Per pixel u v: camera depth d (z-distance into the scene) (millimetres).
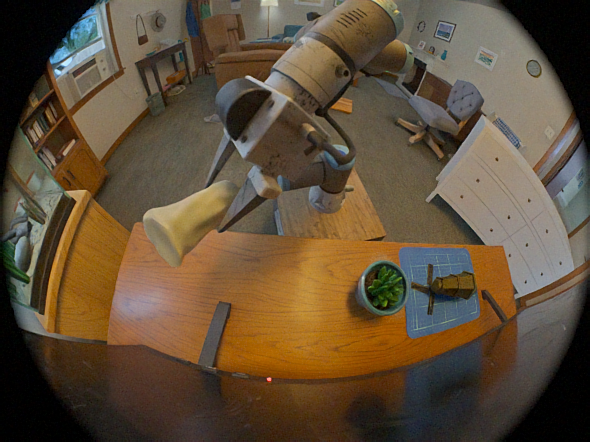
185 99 1886
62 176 558
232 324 305
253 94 111
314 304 338
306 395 145
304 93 128
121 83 1080
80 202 246
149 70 1436
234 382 162
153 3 669
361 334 312
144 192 1095
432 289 337
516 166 530
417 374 159
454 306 336
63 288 175
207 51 2642
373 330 316
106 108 1025
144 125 1582
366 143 1531
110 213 978
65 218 205
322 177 481
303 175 463
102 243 343
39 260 111
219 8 1954
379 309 289
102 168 1006
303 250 392
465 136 1601
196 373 160
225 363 265
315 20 124
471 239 1123
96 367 59
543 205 423
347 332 313
